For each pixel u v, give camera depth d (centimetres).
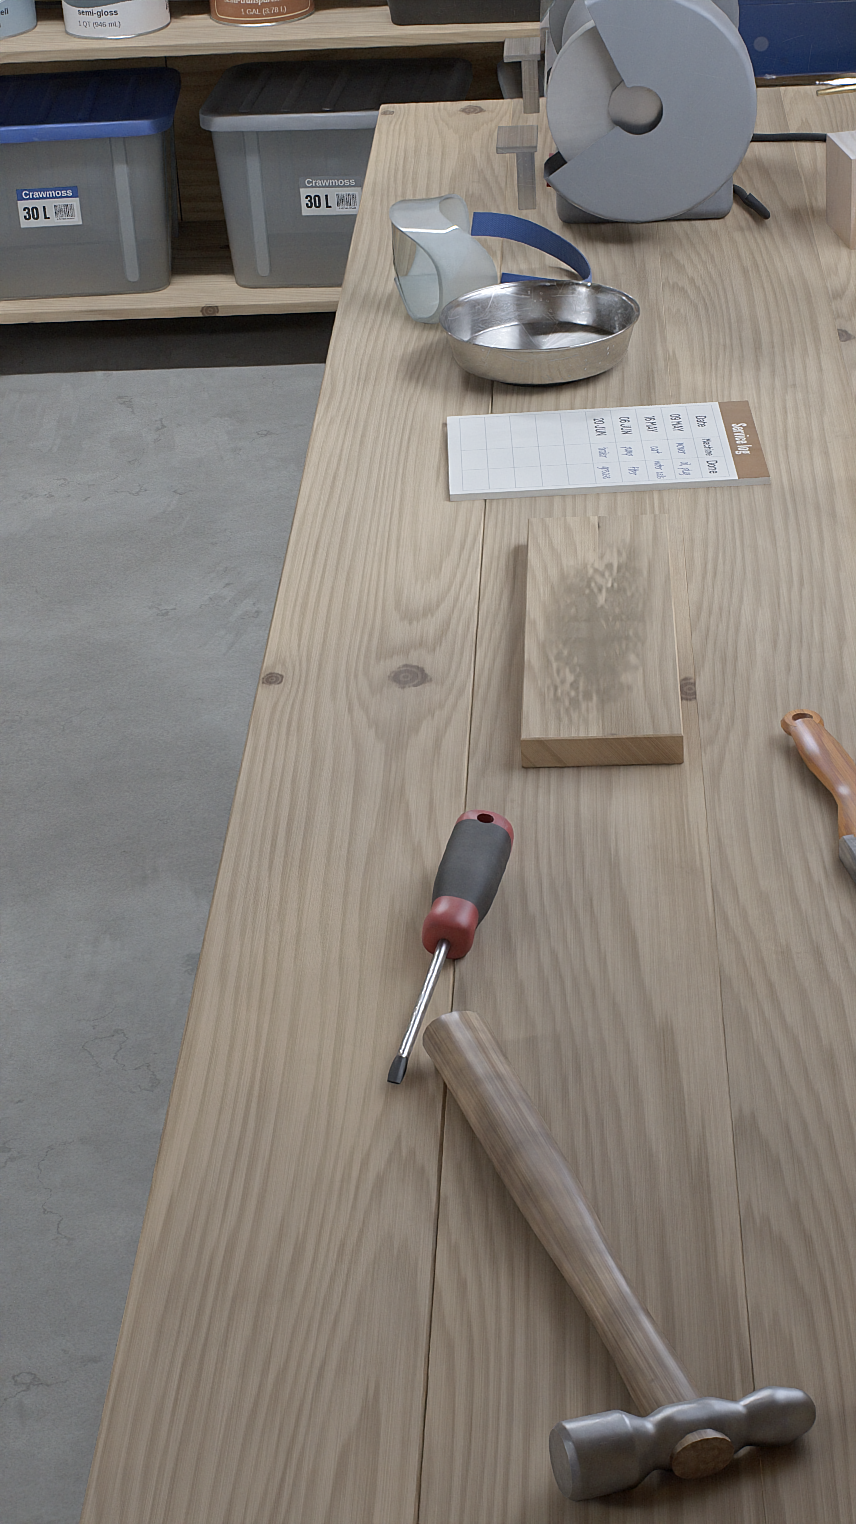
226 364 469.2
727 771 155.1
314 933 142.8
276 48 439.0
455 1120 128.1
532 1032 134.0
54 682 369.4
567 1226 117.3
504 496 189.7
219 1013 136.9
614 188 228.0
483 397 206.1
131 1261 263.0
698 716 160.9
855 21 280.8
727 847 148.0
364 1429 110.5
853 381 204.8
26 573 400.1
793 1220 120.4
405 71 468.0
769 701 162.0
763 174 249.3
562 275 228.7
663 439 195.9
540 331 214.1
